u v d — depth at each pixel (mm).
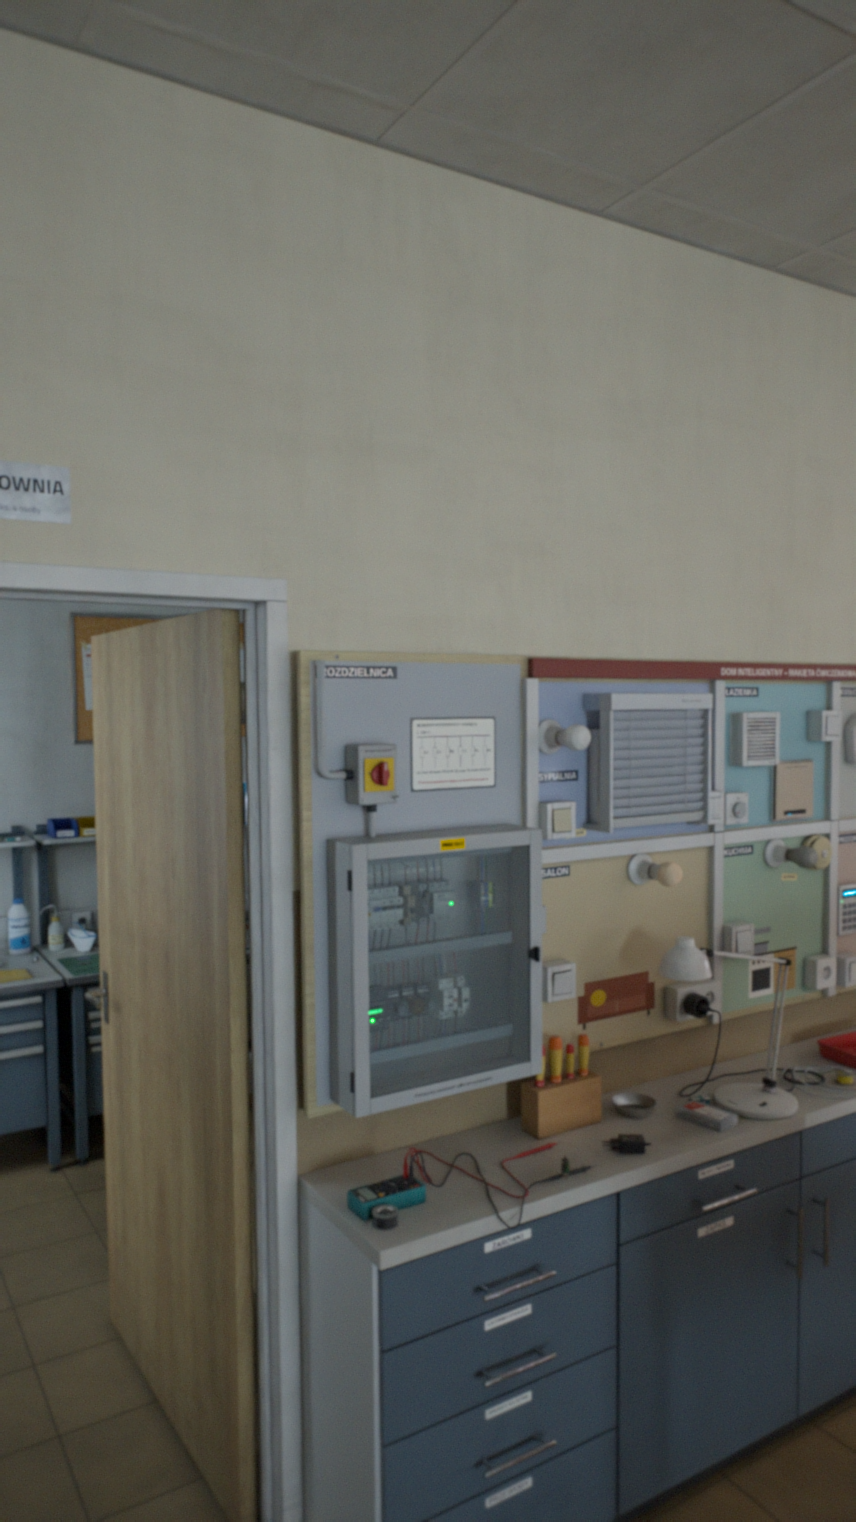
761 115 2029
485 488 2311
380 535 2178
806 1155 2465
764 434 2775
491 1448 2006
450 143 2125
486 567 2323
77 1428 2622
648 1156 2218
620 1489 2194
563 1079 2374
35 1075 4035
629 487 2534
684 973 2300
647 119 2044
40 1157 4215
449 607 2276
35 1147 4312
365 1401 1912
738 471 2730
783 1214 2431
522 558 2374
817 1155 2487
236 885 2176
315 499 2096
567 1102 2343
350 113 2015
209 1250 2344
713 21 1753
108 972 2942
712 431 2673
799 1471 2454
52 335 1817
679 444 2614
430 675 2191
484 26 1760
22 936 4435
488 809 2286
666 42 1807
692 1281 2279
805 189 2327
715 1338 2327
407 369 2193
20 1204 3815
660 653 2614
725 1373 2351
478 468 2299
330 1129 2182
